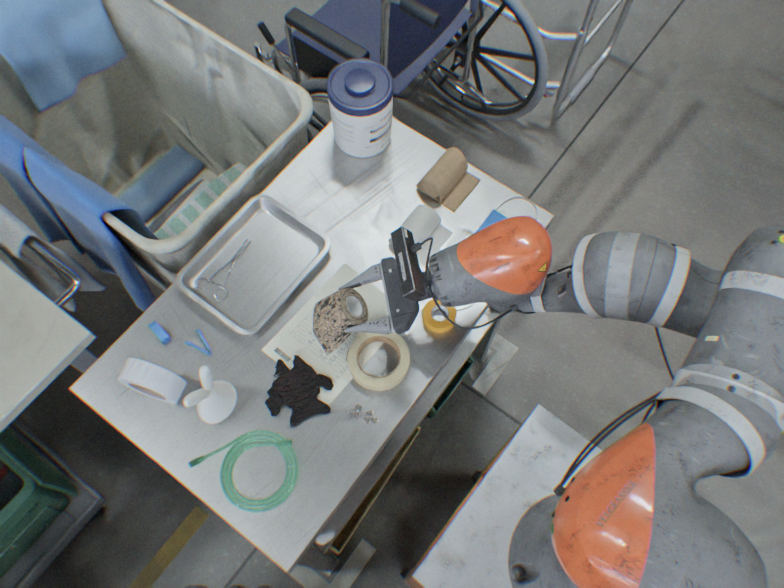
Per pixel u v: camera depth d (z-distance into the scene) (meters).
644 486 0.741
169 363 1.221
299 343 1.238
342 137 1.358
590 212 2.357
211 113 1.898
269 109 1.667
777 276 0.833
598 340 2.163
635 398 2.086
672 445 0.771
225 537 1.910
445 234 1.334
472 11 2.040
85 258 2.265
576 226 2.334
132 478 1.974
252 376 1.212
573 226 2.334
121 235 1.481
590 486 0.763
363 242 1.326
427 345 1.239
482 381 2.103
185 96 1.922
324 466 1.148
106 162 2.093
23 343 1.234
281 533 1.104
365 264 1.306
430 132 2.491
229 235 1.315
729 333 0.841
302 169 1.395
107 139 2.049
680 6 2.757
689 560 0.696
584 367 2.125
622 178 2.416
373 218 1.348
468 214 1.354
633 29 2.705
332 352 1.232
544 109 2.539
